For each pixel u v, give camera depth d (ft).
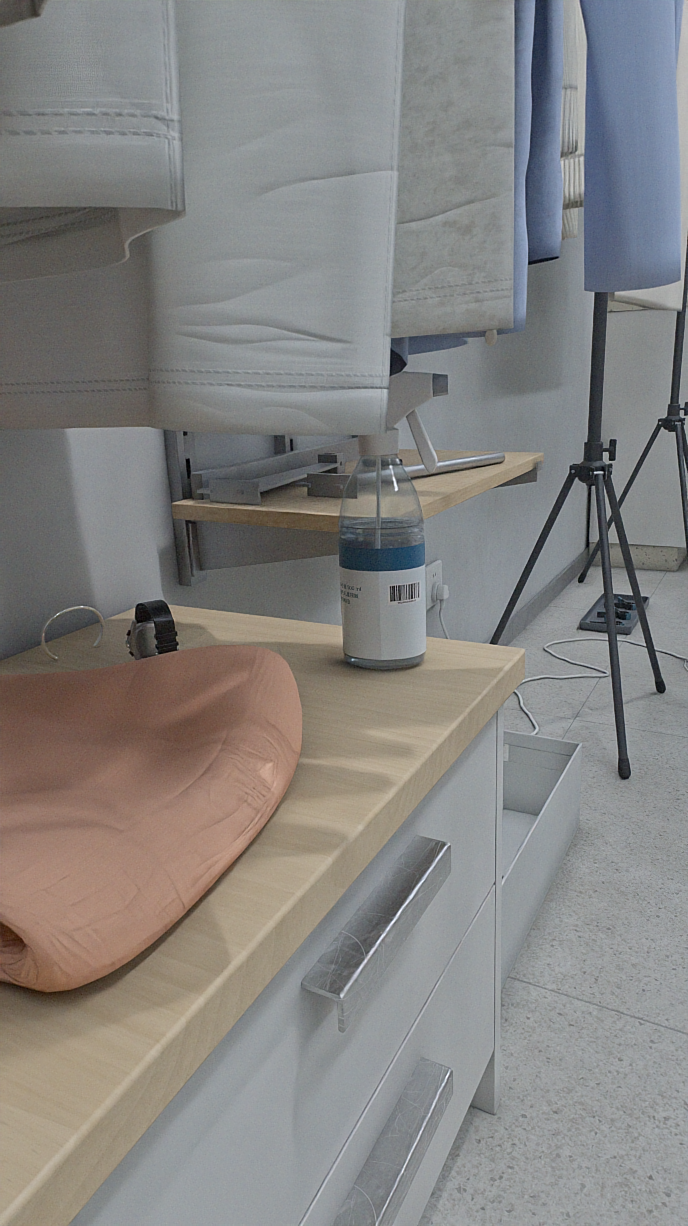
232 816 1.443
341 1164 1.741
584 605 8.415
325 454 3.677
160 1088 1.079
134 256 1.253
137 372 1.296
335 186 0.941
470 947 2.412
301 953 1.491
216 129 0.930
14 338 1.349
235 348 0.984
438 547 5.729
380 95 0.934
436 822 2.053
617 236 1.704
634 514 9.534
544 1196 2.578
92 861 1.199
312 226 0.948
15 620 2.616
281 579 3.974
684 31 6.249
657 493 9.358
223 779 1.510
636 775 5.039
